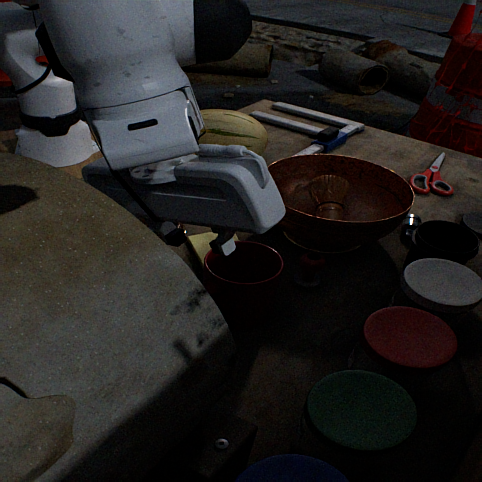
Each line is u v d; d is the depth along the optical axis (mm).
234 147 376
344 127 1035
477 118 1792
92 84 355
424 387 509
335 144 971
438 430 465
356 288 635
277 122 1041
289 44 5723
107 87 353
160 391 252
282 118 1049
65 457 209
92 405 222
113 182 473
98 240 251
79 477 215
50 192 262
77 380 218
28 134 1008
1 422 186
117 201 488
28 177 267
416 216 741
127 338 239
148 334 248
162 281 260
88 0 310
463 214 807
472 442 431
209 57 448
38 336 213
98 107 364
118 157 339
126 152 338
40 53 883
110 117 367
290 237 711
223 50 440
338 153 960
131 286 249
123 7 320
